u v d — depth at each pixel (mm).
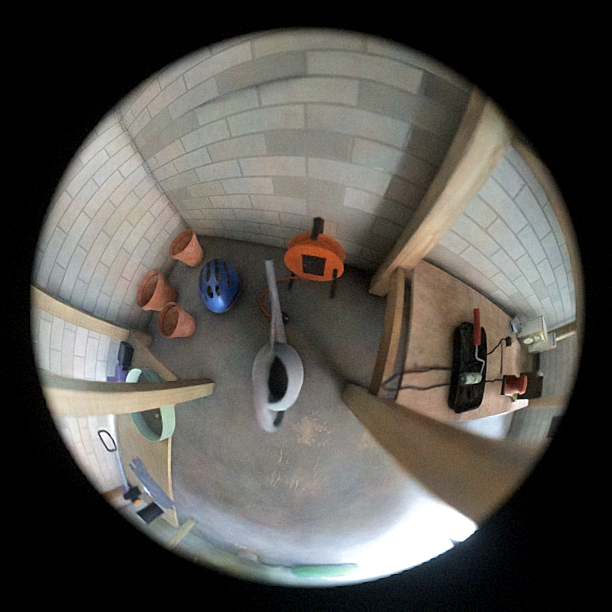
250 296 644
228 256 717
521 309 287
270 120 189
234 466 401
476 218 216
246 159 310
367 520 247
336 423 482
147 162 231
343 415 492
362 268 675
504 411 200
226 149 271
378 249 529
